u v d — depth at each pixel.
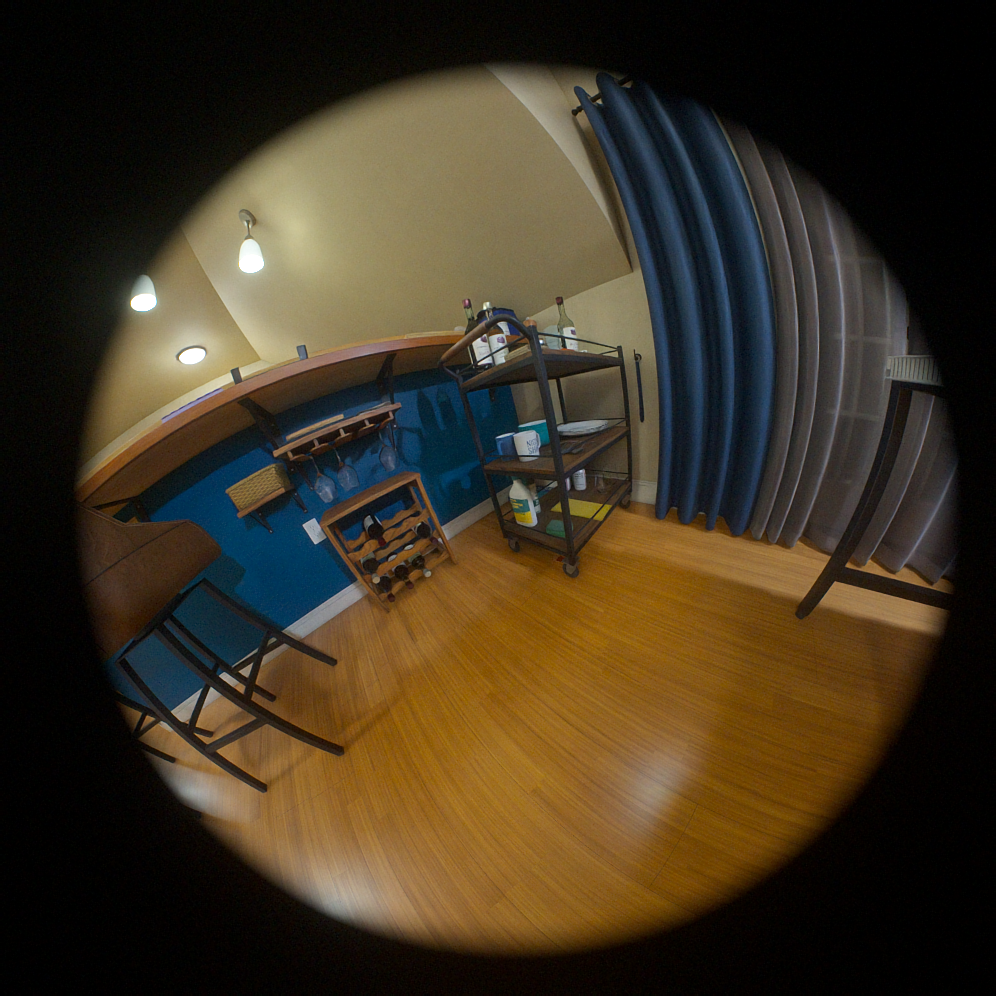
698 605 0.552
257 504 0.499
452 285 0.881
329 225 0.398
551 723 0.403
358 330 1.305
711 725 0.271
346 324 1.215
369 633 0.763
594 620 0.642
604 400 1.055
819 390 0.307
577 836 0.169
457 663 0.606
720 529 0.793
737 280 0.336
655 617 0.579
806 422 0.358
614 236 0.466
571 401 1.198
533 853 0.150
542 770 0.307
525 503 0.872
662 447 0.805
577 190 0.325
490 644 0.653
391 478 0.967
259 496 0.508
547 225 0.490
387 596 0.823
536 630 0.666
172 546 0.163
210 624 0.412
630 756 0.287
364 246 0.573
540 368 0.464
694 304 0.450
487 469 0.853
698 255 0.381
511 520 1.022
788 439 0.427
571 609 0.706
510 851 0.156
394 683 0.555
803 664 0.245
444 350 0.823
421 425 1.090
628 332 0.778
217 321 0.663
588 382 1.062
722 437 0.607
